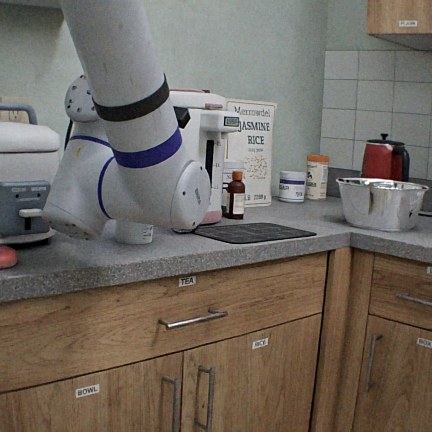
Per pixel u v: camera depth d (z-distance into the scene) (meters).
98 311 1.106
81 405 1.105
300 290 1.498
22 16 1.492
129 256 1.158
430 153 2.053
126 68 0.786
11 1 1.430
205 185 0.959
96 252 1.173
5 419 0.998
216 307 1.309
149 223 0.958
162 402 1.242
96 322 1.106
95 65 0.784
